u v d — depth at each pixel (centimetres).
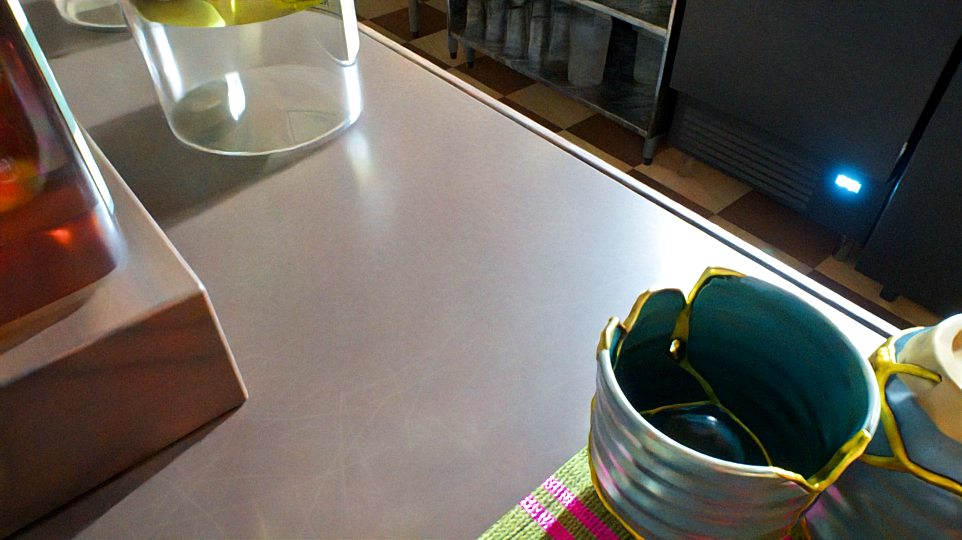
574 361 32.7
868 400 19.6
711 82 168.9
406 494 27.6
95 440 26.5
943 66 127.6
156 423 28.1
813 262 172.9
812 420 23.2
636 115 198.9
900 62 133.0
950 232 136.5
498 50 232.2
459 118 49.8
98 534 26.5
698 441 27.4
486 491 27.7
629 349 24.6
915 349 21.7
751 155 175.0
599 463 23.3
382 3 303.4
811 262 173.0
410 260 38.3
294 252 38.9
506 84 245.6
